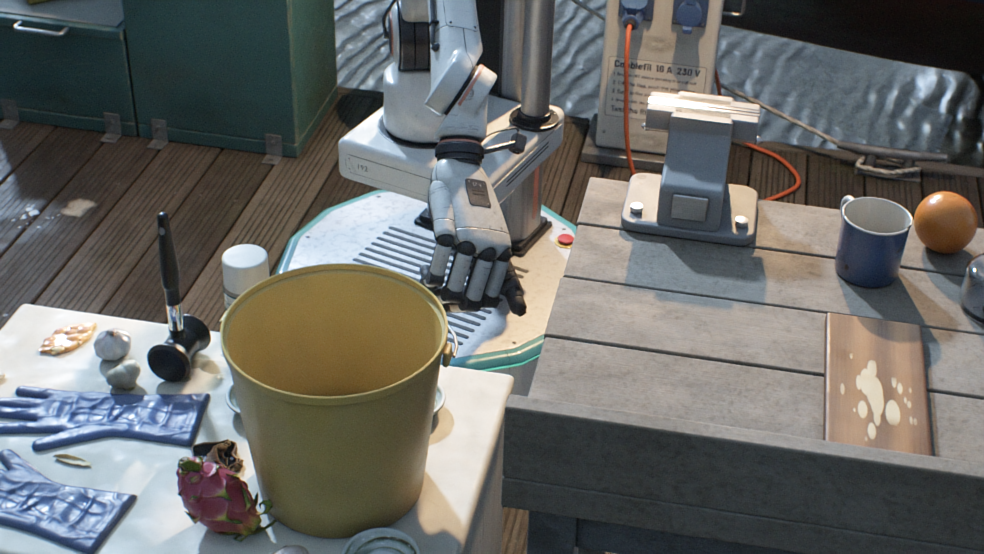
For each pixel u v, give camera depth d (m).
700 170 1.753
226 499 1.694
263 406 1.611
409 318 1.792
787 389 1.523
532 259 2.756
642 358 1.552
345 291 1.805
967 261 1.755
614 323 1.602
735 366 1.550
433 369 1.661
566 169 3.574
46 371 1.967
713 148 1.764
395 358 1.834
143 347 2.024
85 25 3.414
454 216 1.794
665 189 1.728
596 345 1.566
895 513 1.327
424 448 1.745
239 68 3.415
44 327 2.049
